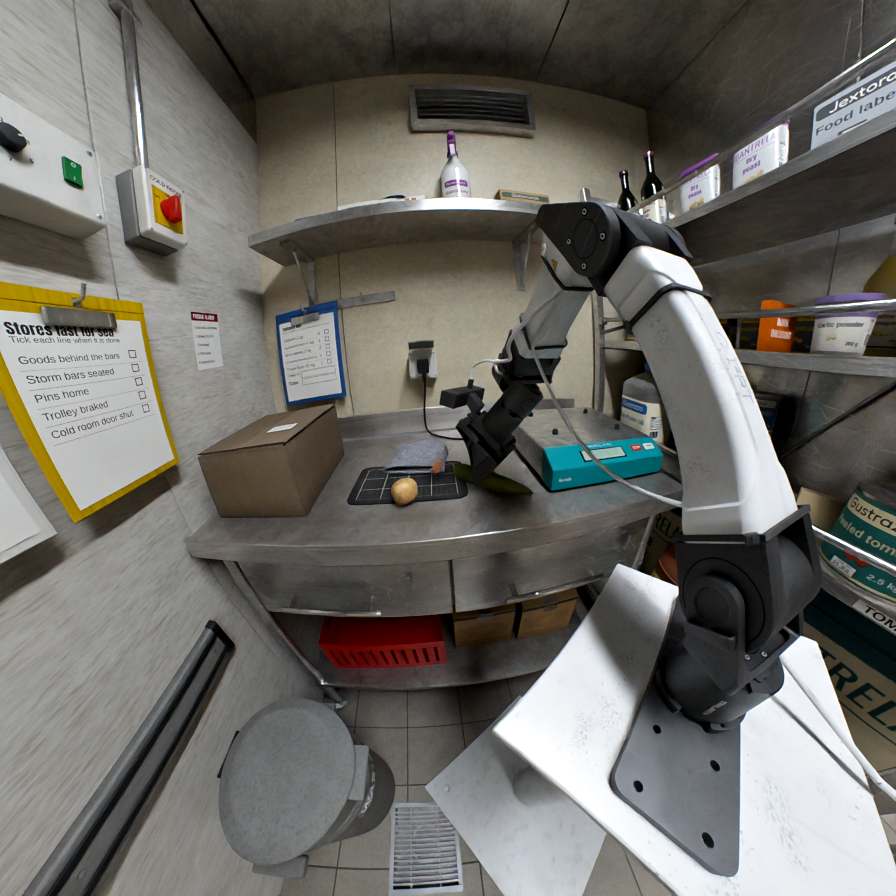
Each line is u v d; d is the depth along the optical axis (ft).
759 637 0.221
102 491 0.729
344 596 1.522
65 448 0.581
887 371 0.440
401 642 2.785
